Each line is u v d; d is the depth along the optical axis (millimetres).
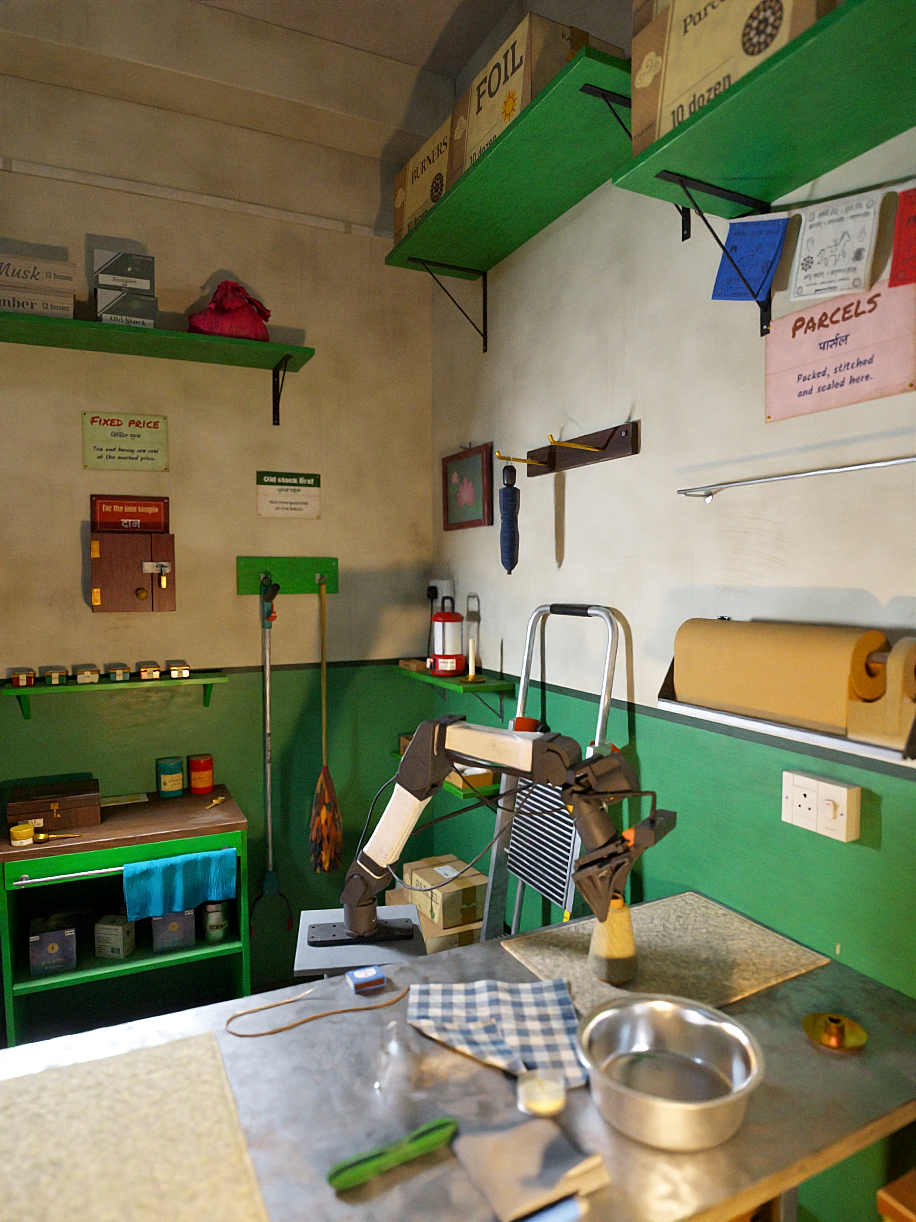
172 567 2115
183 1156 791
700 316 1461
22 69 1998
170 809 2095
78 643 2165
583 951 1248
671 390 1541
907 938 1101
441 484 2567
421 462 2617
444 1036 1001
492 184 1728
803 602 1263
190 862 1889
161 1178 760
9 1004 1781
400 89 2321
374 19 2132
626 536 1685
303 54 2183
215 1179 760
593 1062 927
